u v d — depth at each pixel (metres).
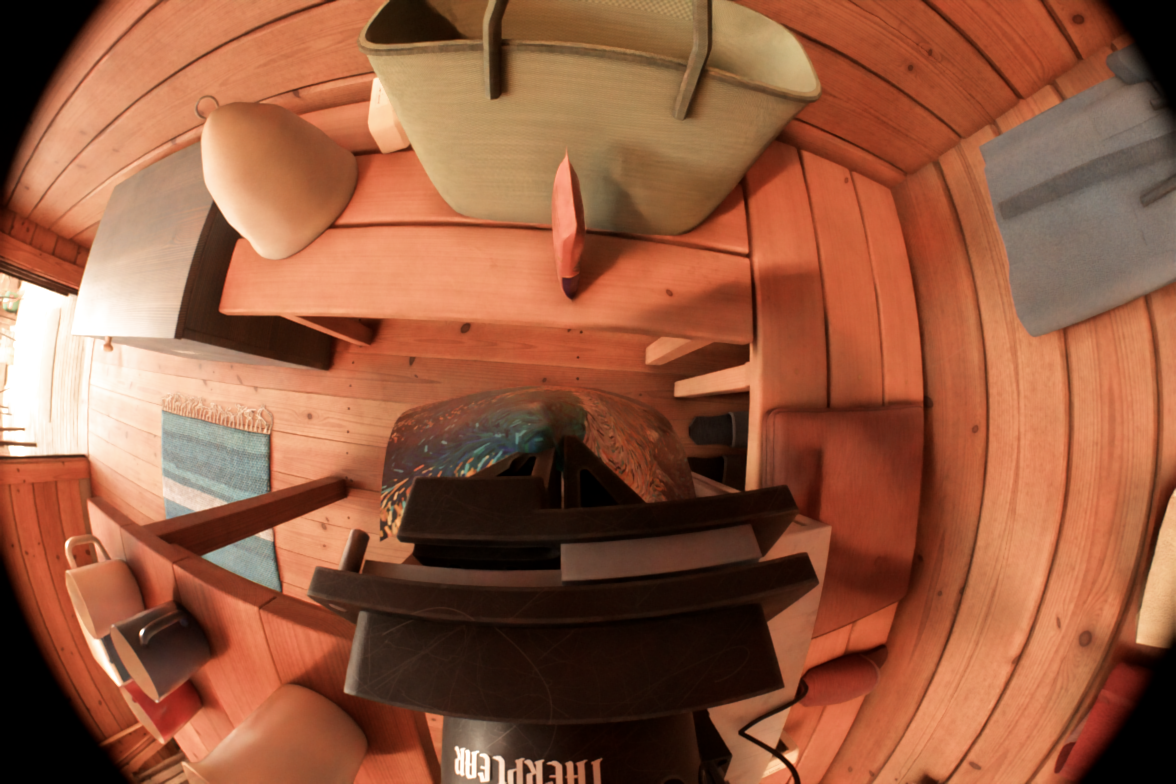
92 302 0.231
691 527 0.066
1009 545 0.289
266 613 0.162
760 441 0.455
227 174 0.223
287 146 0.268
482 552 0.071
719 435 0.904
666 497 0.192
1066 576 0.164
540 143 0.275
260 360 0.601
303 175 0.310
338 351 0.796
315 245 0.393
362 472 0.775
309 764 0.087
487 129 0.252
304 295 0.385
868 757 0.345
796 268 0.494
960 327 0.449
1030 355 0.303
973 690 0.228
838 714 0.428
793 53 0.218
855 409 0.456
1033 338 0.297
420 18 0.203
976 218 0.384
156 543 0.149
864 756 0.357
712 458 0.895
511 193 0.357
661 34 0.257
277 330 0.567
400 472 0.118
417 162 0.427
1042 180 0.184
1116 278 0.111
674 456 0.238
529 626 0.052
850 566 0.425
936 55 0.235
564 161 0.260
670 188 0.339
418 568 0.064
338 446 0.771
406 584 0.054
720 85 0.195
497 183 0.336
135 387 0.616
